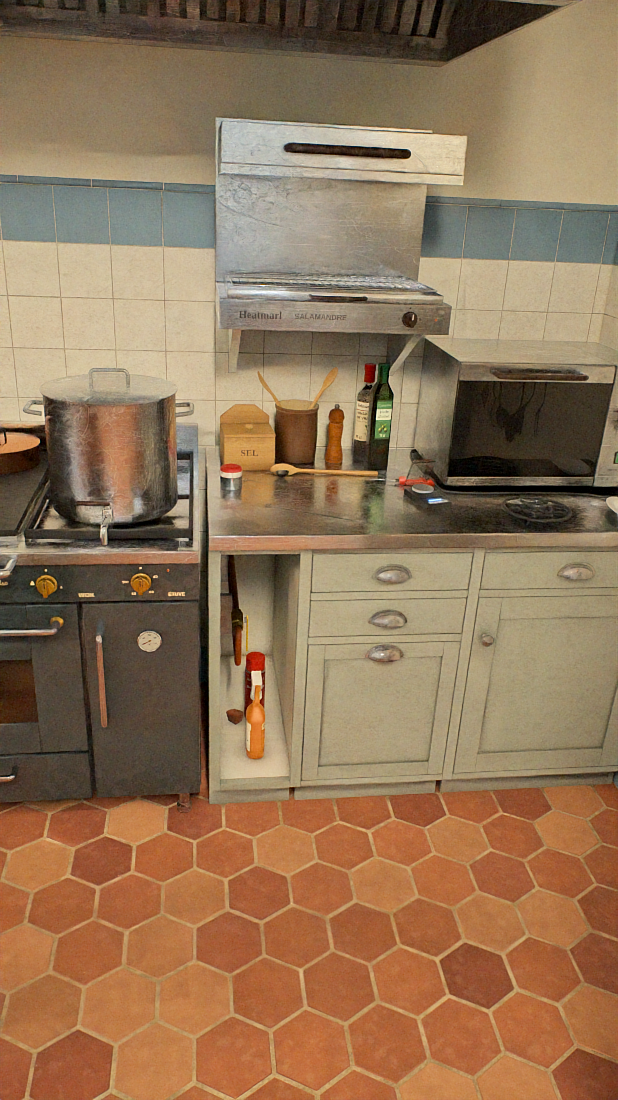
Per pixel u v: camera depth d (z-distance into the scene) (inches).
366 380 97.16
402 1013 71.53
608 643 89.59
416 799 96.78
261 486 90.26
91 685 81.34
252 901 81.90
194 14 80.29
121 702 82.60
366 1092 65.11
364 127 87.93
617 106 93.02
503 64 89.79
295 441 96.53
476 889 84.72
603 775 100.25
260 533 78.09
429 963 76.28
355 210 91.26
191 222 92.20
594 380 88.28
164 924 78.88
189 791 88.31
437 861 87.94
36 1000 71.02
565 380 86.03
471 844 90.50
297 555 84.67
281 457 98.11
